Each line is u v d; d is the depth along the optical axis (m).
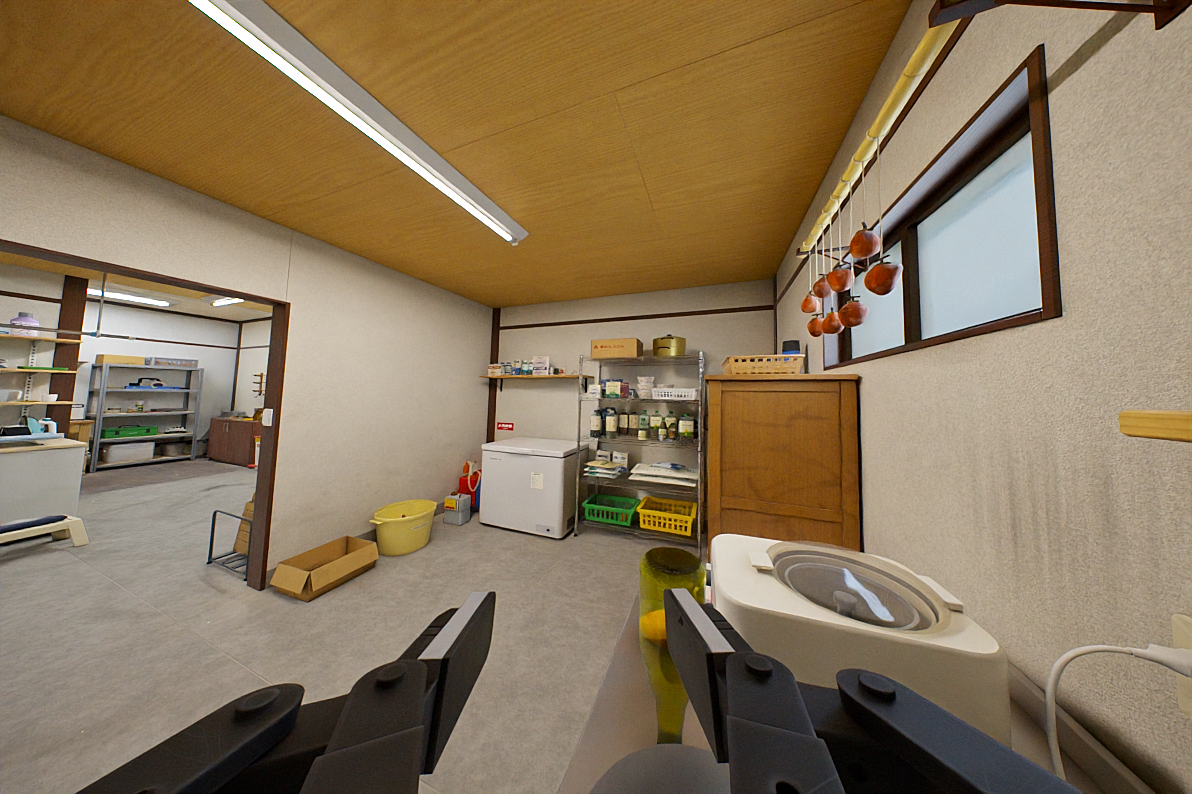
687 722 0.387
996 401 0.477
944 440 0.585
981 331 0.497
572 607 1.498
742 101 0.923
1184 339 0.286
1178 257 0.290
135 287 2.733
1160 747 0.300
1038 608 0.414
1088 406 0.359
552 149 1.115
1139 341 0.316
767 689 0.054
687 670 0.077
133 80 0.888
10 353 2.257
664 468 2.201
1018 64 0.444
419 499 2.266
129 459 4.000
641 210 1.476
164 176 1.290
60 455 2.145
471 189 1.320
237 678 1.104
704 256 1.953
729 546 0.515
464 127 1.028
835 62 0.811
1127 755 0.324
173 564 1.810
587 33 0.755
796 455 0.976
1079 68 0.370
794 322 1.697
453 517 2.408
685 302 2.520
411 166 1.124
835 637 0.339
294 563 1.648
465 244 1.843
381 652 1.223
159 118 1.012
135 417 4.235
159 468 3.950
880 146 0.808
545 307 3.004
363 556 1.737
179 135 1.079
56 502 2.132
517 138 1.069
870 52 0.787
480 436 3.070
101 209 1.172
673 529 2.060
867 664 0.329
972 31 0.524
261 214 1.559
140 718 0.966
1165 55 0.299
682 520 2.164
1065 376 0.383
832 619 0.349
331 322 1.875
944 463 0.584
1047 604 0.403
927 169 0.625
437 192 1.366
